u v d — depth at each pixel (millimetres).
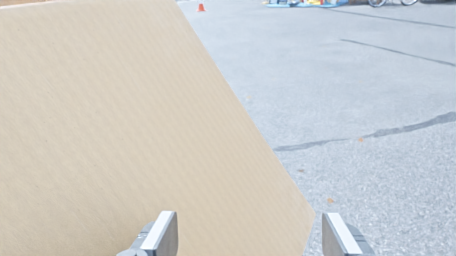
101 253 161
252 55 4885
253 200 267
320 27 6675
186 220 208
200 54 297
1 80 159
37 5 192
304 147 2345
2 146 148
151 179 200
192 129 247
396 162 2116
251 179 277
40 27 187
